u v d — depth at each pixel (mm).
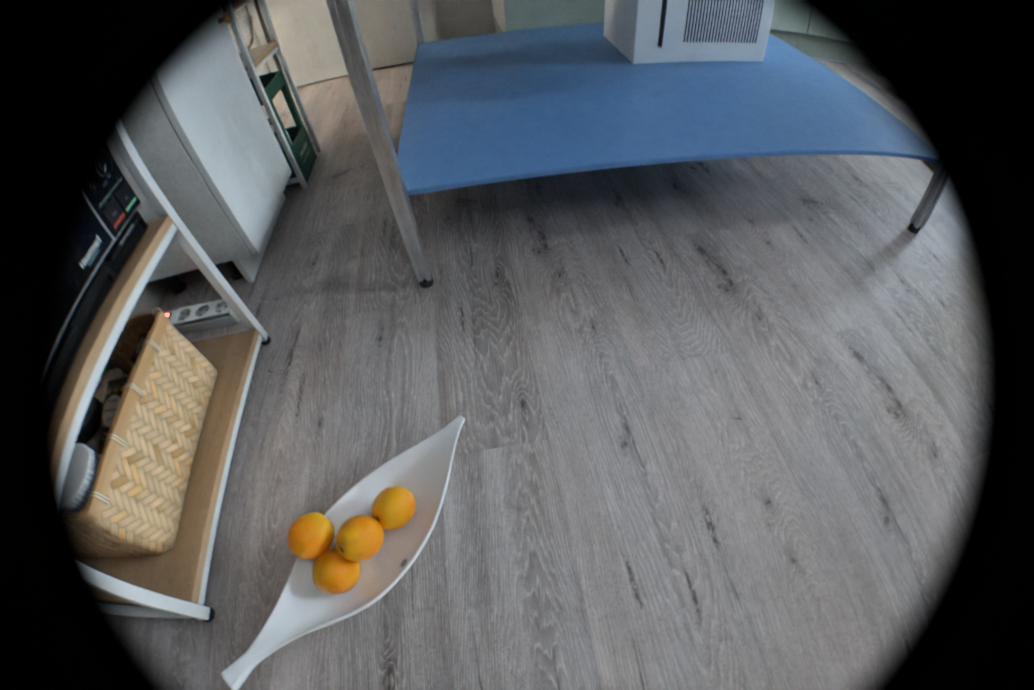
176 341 681
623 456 694
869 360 761
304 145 1332
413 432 751
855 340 791
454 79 1160
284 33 1754
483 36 1431
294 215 1215
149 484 566
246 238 939
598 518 639
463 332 881
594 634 547
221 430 718
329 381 834
